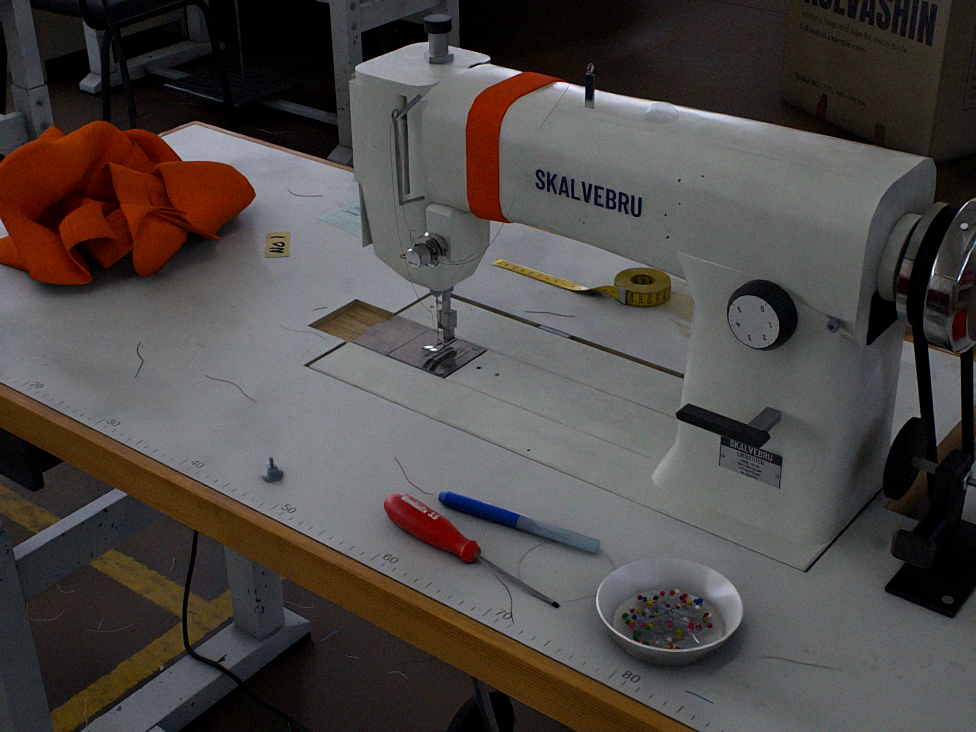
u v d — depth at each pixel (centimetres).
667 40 450.1
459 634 94.1
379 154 113.1
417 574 98.5
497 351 125.6
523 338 127.6
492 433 114.0
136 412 117.4
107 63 333.1
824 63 379.3
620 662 90.5
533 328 129.2
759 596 96.0
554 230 106.4
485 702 119.3
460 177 108.8
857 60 368.3
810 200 90.9
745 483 102.6
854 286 90.7
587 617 94.4
